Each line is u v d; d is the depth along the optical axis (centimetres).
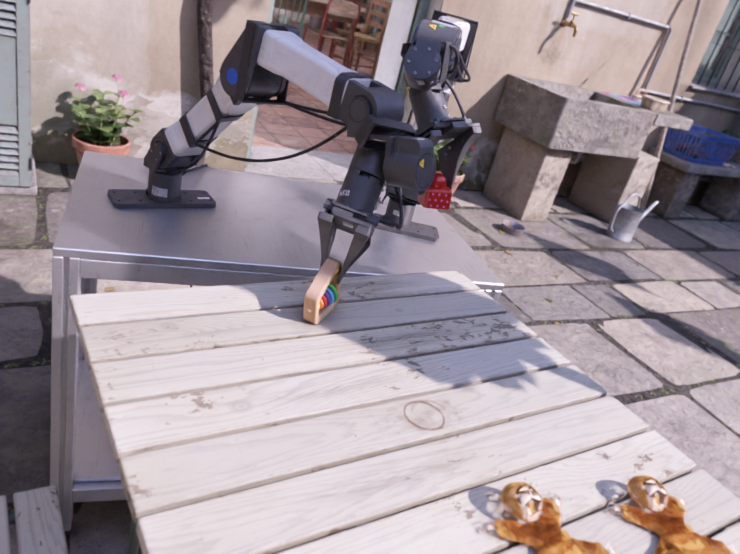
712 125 510.8
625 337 280.2
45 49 274.3
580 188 456.0
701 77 490.0
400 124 86.4
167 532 55.3
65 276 102.1
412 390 82.9
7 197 256.8
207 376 75.3
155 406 68.7
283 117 480.1
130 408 67.6
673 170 476.6
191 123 109.4
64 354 109.2
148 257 103.6
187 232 114.4
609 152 388.6
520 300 288.1
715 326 316.6
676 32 439.2
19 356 175.3
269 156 387.4
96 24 278.1
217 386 74.7
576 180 459.1
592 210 447.0
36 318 192.0
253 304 92.4
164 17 288.8
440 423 78.1
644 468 80.0
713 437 224.3
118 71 291.8
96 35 280.2
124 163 136.5
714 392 254.5
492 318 106.9
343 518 61.3
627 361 260.3
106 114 281.2
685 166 461.7
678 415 231.9
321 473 65.9
